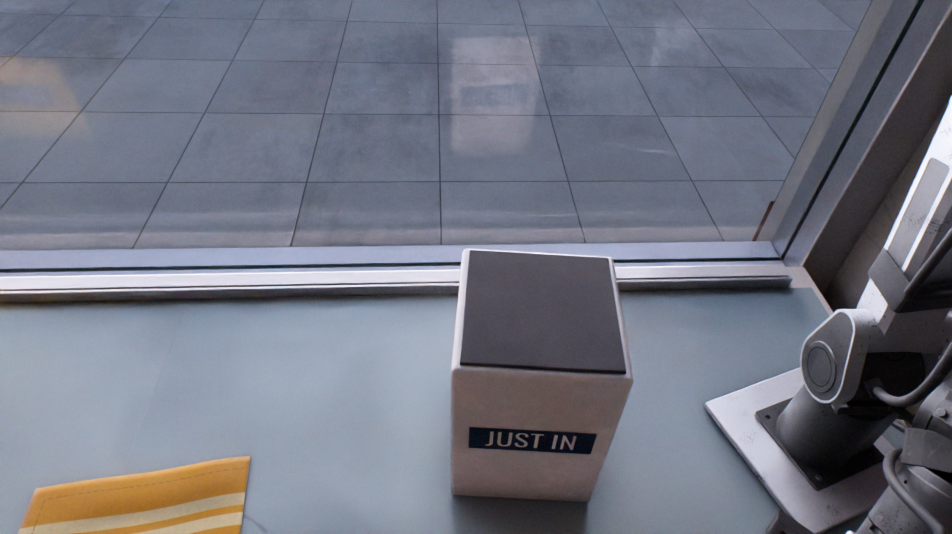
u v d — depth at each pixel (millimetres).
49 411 592
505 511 543
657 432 609
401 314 706
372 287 716
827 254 800
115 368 632
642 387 648
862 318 475
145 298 701
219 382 626
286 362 648
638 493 561
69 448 566
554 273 484
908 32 622
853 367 480
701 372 667
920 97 639
